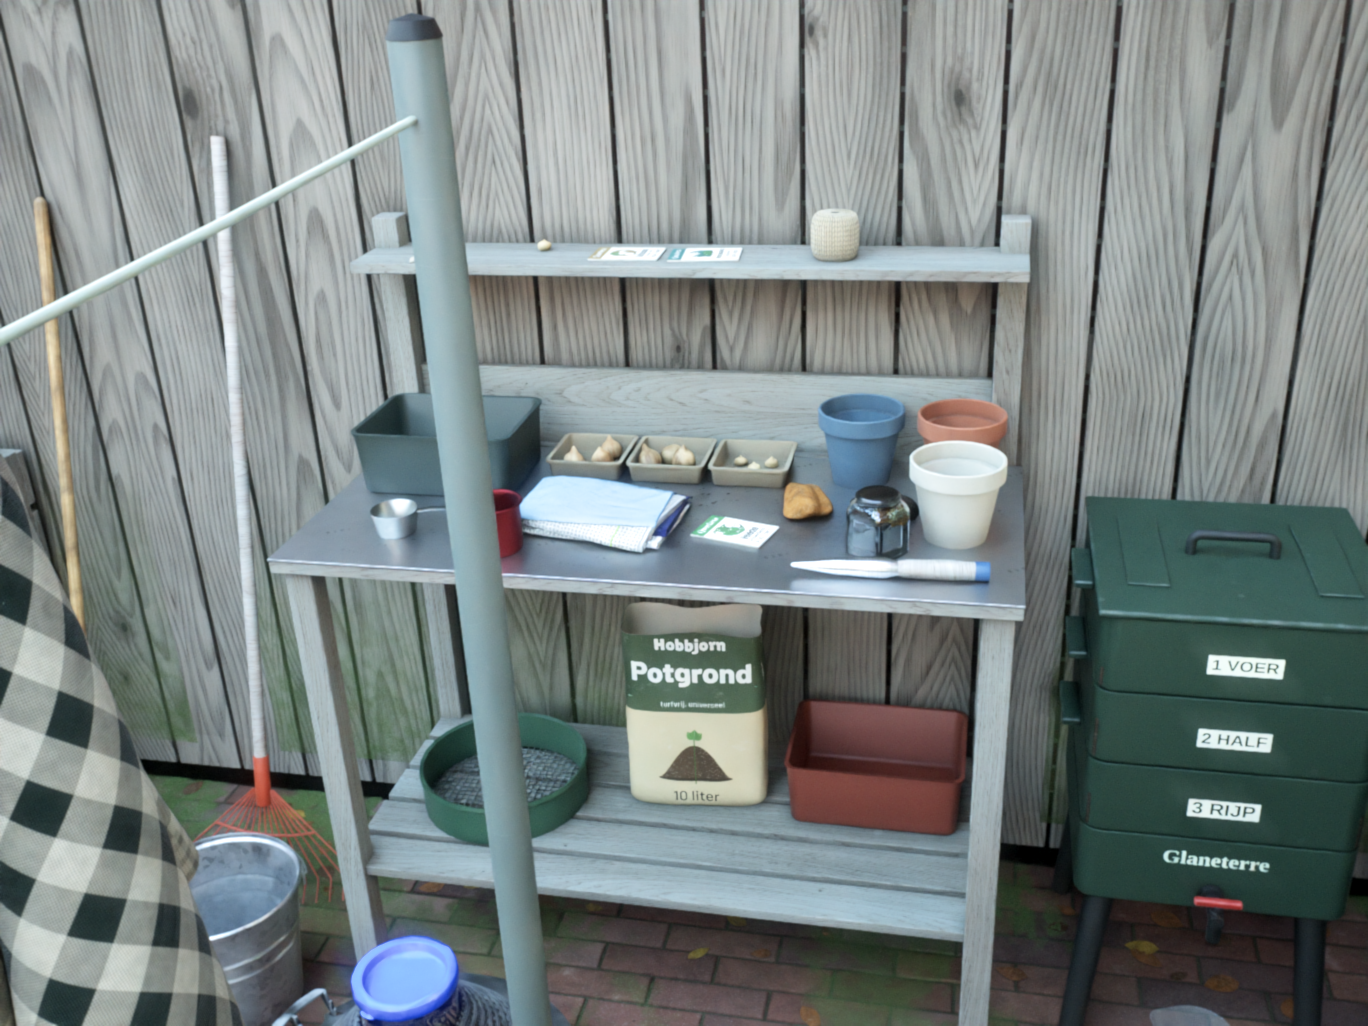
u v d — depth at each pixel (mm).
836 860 2299
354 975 1766
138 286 2551
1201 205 2086
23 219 2533
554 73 2210
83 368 2649
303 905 2649
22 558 523
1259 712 1932
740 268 2122
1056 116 2076
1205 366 2188
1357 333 2117
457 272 978
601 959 2480
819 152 2174
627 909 2594
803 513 2094
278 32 2279
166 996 562
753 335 2327
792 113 2157
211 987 593
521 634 2691
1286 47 1971
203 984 586
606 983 2419
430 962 1801
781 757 2578
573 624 2655
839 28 2089
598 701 2720
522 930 1228
